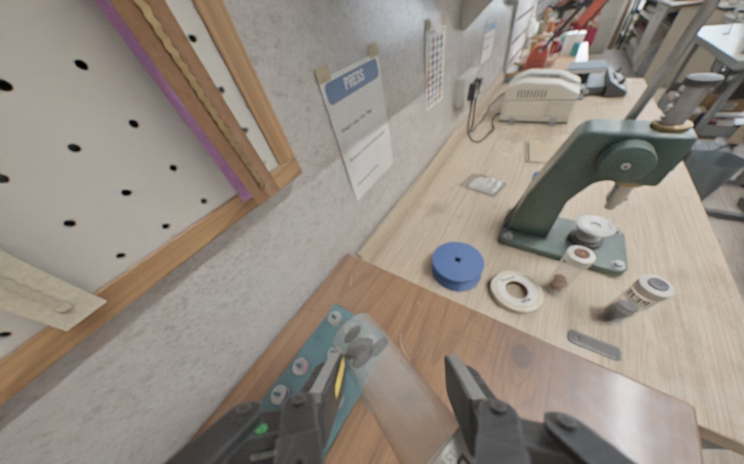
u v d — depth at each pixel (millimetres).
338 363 108
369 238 497
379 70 369
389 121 442
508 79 1273
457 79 673
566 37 1250
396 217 558
